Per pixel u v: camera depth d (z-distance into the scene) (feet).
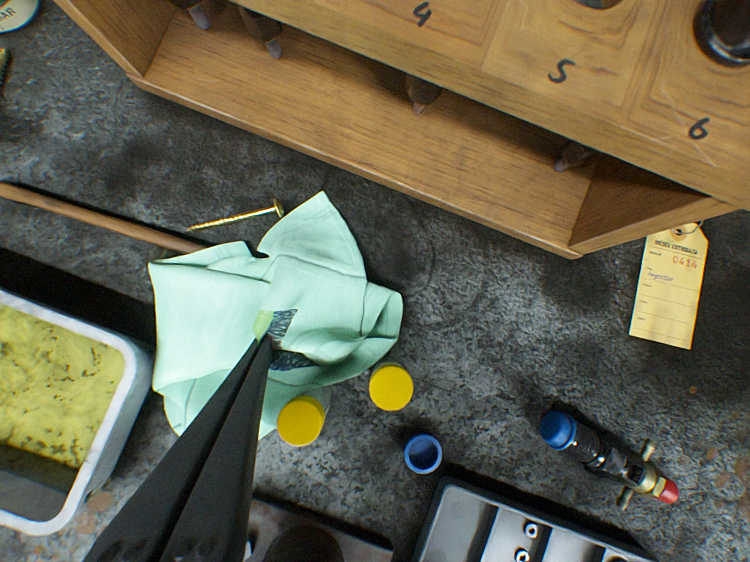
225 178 0.774
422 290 0.777
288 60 0.753
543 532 0.736
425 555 0.725
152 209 0.762
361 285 0.717
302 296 0.660
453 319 0.776
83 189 0.758
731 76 0.380
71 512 0.590
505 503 0.710
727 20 0.352
